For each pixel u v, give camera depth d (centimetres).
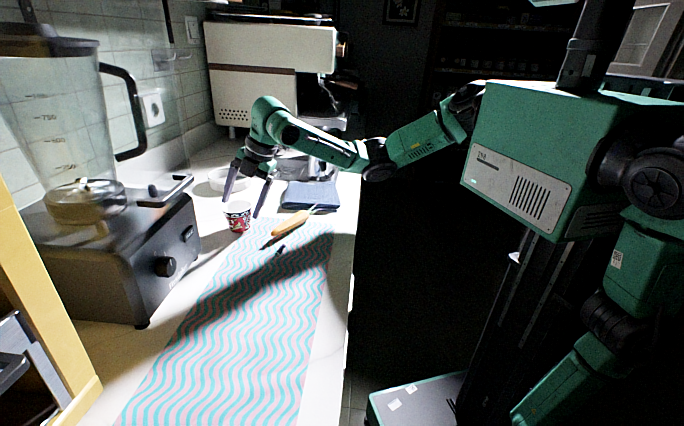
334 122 138.3
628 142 40.9
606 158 42.9
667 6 296.6
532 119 52.5
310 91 163.0
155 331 51.4
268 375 45.8
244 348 49.4
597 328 51.8
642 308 45.8
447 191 336.4
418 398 115.7
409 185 335.4
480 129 63.7
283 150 128.7
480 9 284.1
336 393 44.1
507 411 89.9
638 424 137.0
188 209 60.5
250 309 56.5
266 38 118.3
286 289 61.4
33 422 33.5
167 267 50.7
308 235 78.4
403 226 272.7
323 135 68.7
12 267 28.8
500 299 87.6
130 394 42.4
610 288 49.5
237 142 141.0
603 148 43.6
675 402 146.7
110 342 49.2
